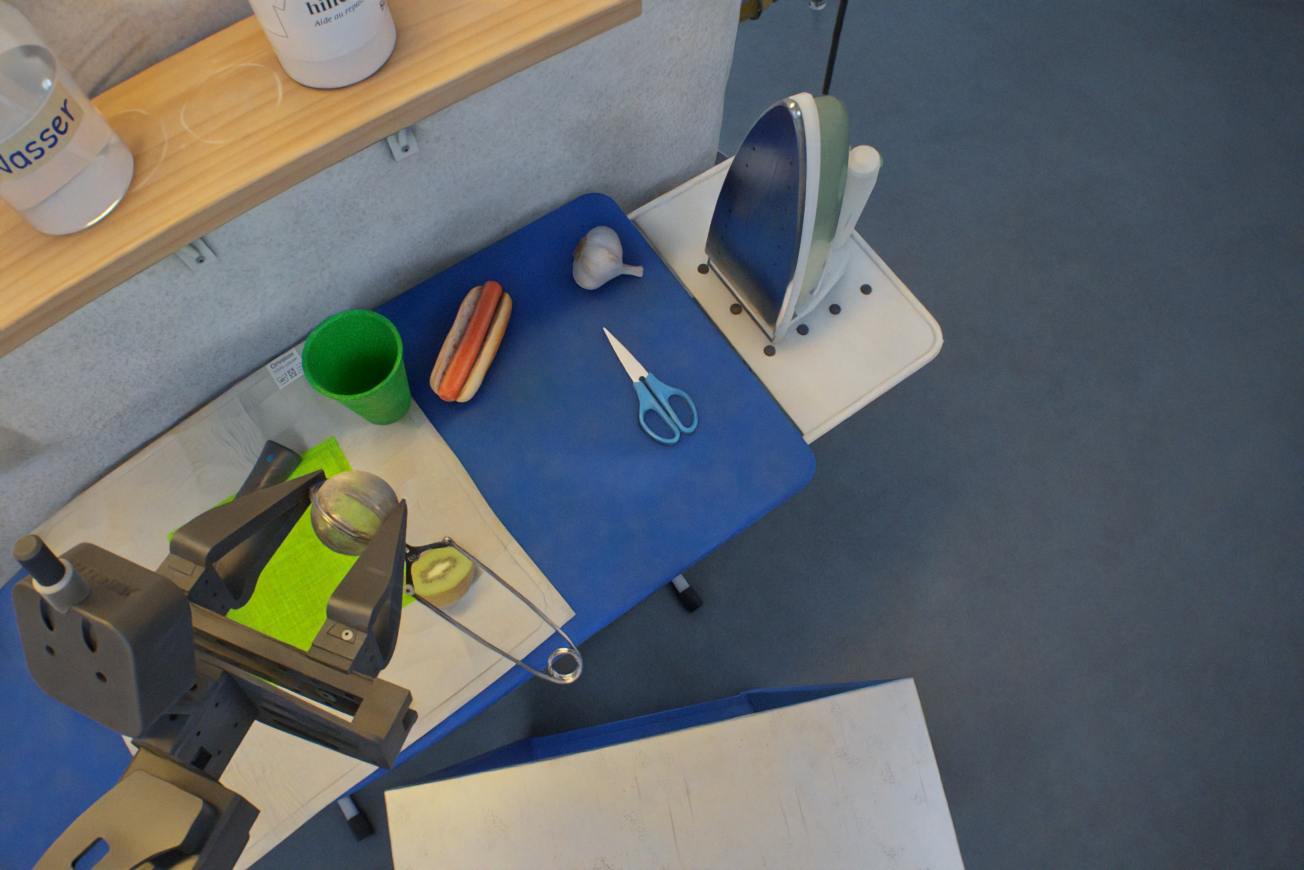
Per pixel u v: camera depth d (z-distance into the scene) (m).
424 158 0.674
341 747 0.294
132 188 0.406
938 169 1.916
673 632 1.503
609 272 0.724
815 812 0.614
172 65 0.439
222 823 0.247
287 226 0.637
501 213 0.815
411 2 0.459
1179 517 1.620
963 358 1.733
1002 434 1.672
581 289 0.756
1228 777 1.430
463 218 0.781
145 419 0.721
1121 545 1.594
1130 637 1.526
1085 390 1.717
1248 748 1.450
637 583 0.660
